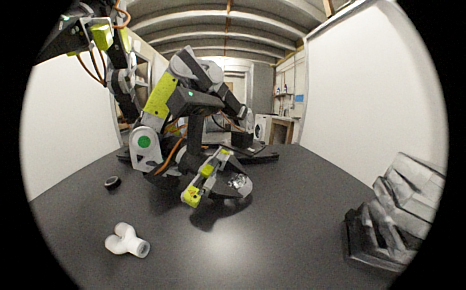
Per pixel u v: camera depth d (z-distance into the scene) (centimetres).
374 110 12.3
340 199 13.9
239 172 20.6
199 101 10.5
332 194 16.1
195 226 12.2
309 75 38.3
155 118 12.3
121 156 24.7
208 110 14.9
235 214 15.3
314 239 8.4
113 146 34.0
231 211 15.9
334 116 29.0
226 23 82.6
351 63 15.2
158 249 7.0
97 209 7.0
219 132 386.9
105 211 7.8
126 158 27.4
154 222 10.9
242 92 361.0
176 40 114.4
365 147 16.4
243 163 33.5
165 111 13.1
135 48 53.5
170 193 18.4
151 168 12.4
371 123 13.9
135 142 9.8
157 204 14.7
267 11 61.1
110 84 11.4
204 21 82.1
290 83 169.1
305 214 13.4
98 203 8.2
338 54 18.6
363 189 13.4
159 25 66.3
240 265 6.9
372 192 10.9
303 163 32.4
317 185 20.4
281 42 111.9
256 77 218.3
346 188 16.3
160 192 17.9
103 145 27.0
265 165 32.2
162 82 11.2
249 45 141.0
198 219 13.6
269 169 29.8
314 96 38.6
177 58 10.9
